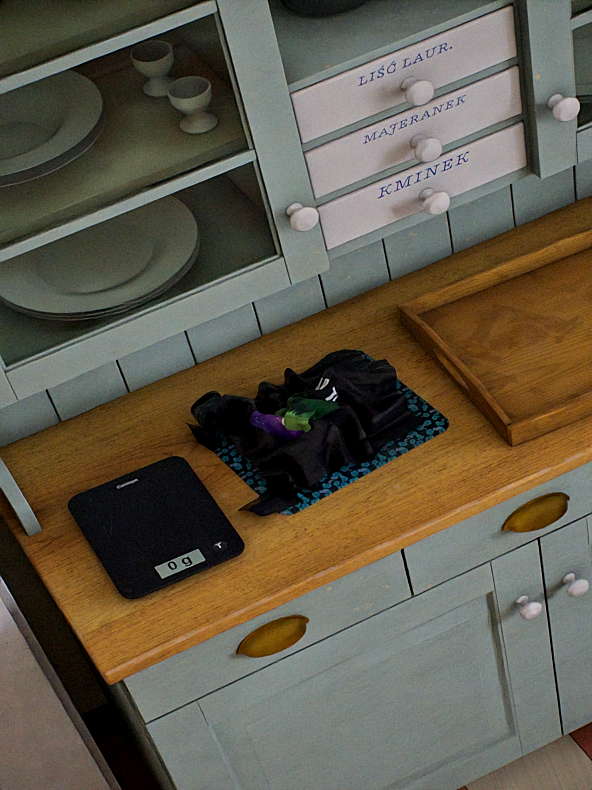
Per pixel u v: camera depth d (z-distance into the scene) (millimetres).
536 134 2043
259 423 2282
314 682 2372
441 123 1979
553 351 2363
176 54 2013
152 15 1719
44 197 1853
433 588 2335
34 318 2032
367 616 2307
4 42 1704
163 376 2449
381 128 1941
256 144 1853
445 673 2509
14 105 1929
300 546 2191
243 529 2226
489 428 2289
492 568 2367
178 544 2201
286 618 2219
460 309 2452
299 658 2303
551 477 2237
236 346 2475
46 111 1912
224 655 2217
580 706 2775
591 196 2600
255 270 1983
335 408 2262
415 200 2046
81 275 2049
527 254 2468
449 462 2256
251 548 2201
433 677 2501
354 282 2495
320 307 2498
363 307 2499
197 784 2405
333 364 2407
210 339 2440
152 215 2093
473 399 2312
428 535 2201
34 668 2285
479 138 2031
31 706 2339
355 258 2461
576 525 2389
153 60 1956
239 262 2050
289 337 2476
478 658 2525
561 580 2474
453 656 2486
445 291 2445
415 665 2455
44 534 2272
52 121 1901
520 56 1969
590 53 2214
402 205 2042
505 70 1972
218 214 2122
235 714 2340
